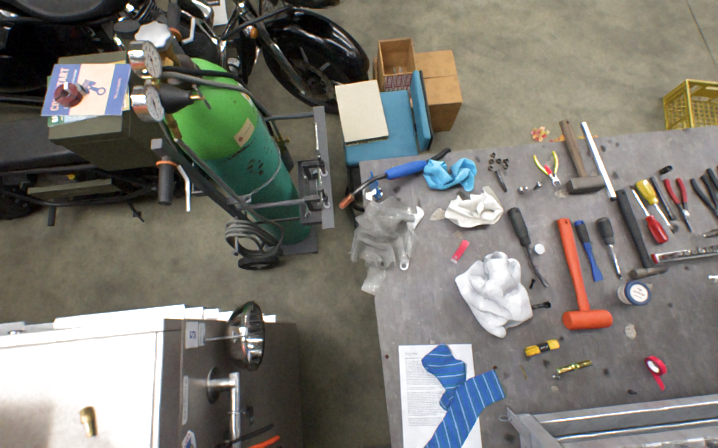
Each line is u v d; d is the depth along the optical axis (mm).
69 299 1983
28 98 1853
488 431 981
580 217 1143
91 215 2115
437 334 1052
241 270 2016
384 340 1049
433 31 2448
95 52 1766
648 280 1087
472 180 1160
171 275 2013
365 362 1876
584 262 1104
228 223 1281
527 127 2239
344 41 1684
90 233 2085
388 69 2007
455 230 1137
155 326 598
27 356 588
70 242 2072
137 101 646
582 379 1014
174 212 2114
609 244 1100
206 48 1921
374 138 1641
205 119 849
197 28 1729
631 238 1123
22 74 1709
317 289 1982
